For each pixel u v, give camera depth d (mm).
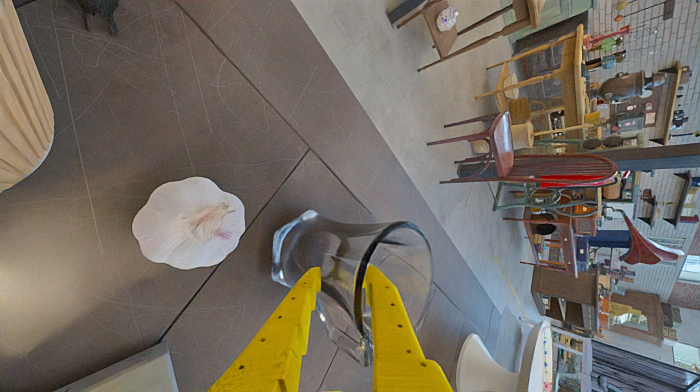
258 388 61
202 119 147
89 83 115
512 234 3415
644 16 2826
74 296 111
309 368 201
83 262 113
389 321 83
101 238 117
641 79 2006
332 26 1145
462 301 418
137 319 127
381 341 76
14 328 100
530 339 341
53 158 107
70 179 110
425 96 1742
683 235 4810
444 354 373
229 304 158
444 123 1950
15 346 100
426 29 1752
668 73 3105
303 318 87
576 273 3164
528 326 4182
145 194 129
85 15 108
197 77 145
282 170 184
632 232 2585
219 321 154
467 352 411
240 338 163
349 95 232
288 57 187
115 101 121
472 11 2369
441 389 52
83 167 113
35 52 103
